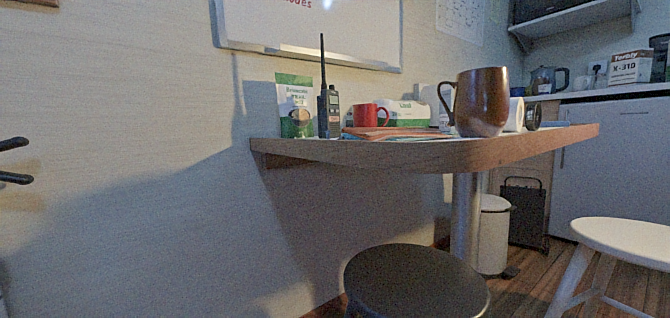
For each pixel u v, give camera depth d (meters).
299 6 0.787
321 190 0.920
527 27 1.686
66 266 0.537
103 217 0.564
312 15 0.817
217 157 0.696
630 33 1.565
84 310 0.561
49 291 0.526
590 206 1.372
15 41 0.470
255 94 0.743
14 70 0.472
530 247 1.467
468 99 0.427
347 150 0.375
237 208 0.742
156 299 0.640
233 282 0.755
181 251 0.663
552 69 1.703
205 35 0.651
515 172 1.669
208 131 0.676
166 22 0.599
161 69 0.602
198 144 0.664
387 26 1.029
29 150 0.492
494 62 1.692
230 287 0.751
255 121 0.751
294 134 0.722
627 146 1.243
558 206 1.480
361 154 0.351
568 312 0.973
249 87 0.731
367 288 0.485
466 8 1.410
